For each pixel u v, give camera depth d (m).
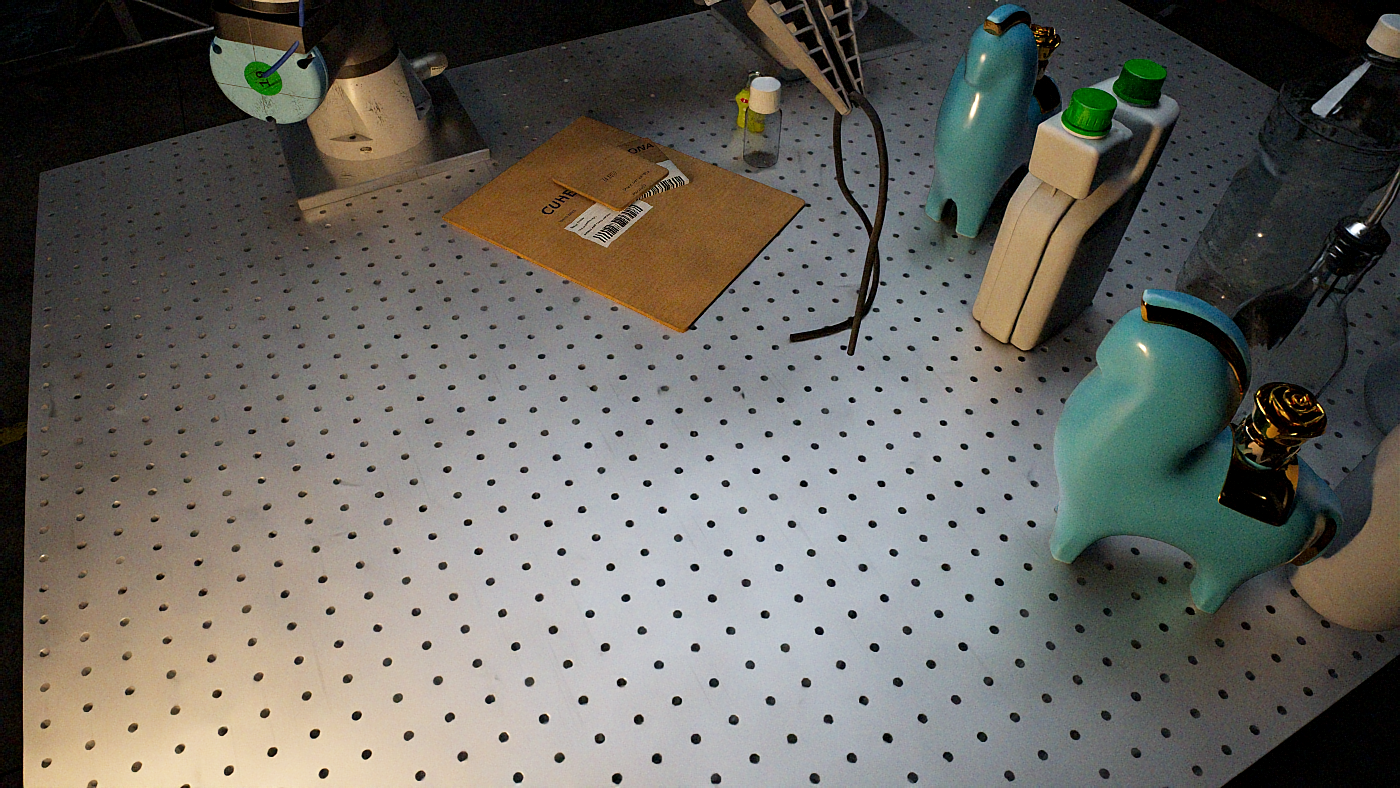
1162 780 0.474
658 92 0.961
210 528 0.580
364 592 0.550
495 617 0.539
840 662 0.525
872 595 0.552
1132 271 0.765
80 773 0.470
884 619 0.541
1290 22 2.777
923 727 0.495
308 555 0.567
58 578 0.552
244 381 0.670
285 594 0.553
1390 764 1.191
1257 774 1.186
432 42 2.594
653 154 0.865
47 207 0.821
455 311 0.723
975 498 0.602
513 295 0.737
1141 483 0.480
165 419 0.643
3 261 1.913
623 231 0.789
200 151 0.883
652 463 0.620
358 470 0.614
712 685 0.524
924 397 0.664
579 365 0.684
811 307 0.730
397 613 0.540
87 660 0.515
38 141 2.245
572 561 0.567
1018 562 0.568
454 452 0.625
